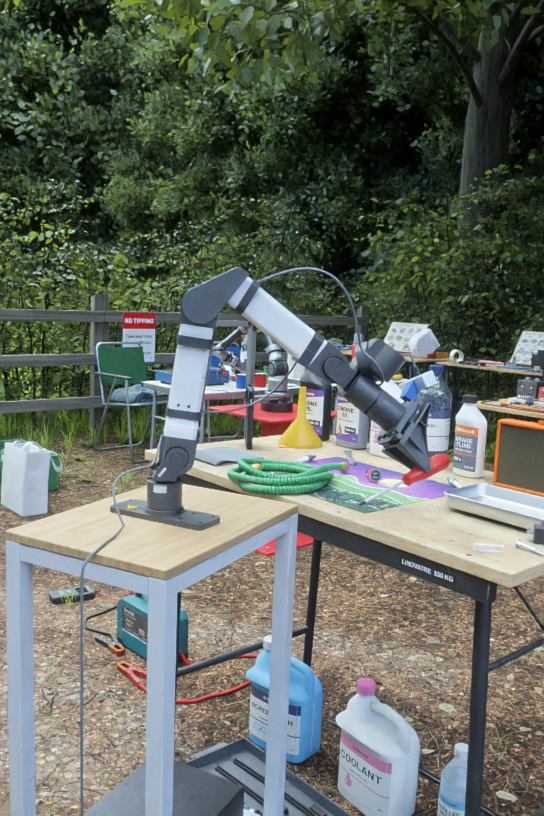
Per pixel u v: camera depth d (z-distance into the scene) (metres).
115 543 1.194
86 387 6.709
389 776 1.739
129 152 17.202
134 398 5.491
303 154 13.427
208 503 1.449
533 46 10.434
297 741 1.981
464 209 7.961
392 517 1.417
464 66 7.606
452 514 1.453
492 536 1.323
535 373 5.544
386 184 12.714
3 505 4.264
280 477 1.619
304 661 2.326
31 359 5.647
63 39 19.439
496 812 1.808
